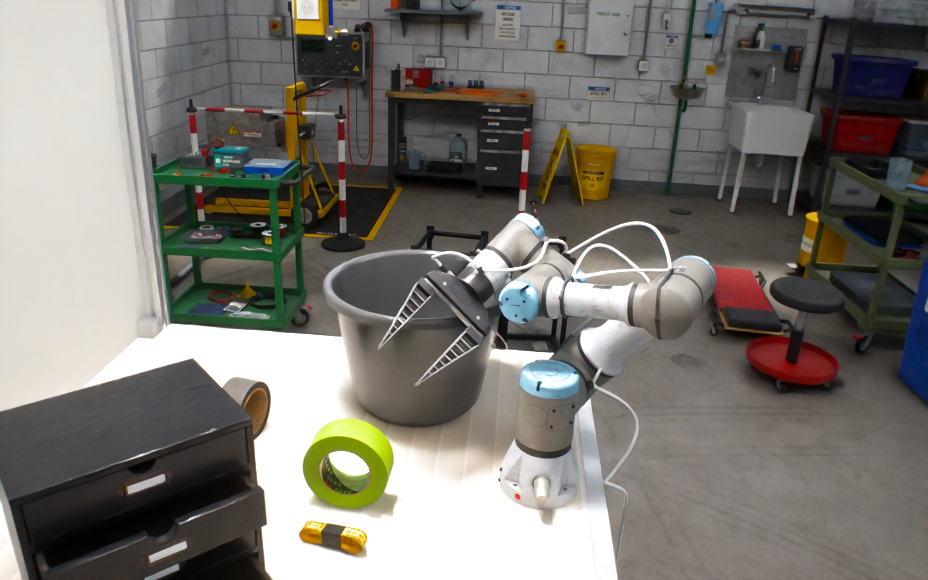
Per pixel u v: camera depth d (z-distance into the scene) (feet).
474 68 20.860
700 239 17.598
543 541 3.416
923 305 10.695
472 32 20.489
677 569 7.306
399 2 19.846
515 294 3.460
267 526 3.442
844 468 8.995
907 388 10.976
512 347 11.842
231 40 21.126
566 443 3.603
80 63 4.271
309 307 12.177
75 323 4.423
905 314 12.223
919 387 10.760
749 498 8.400
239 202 18.435
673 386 10.823
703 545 7.644
